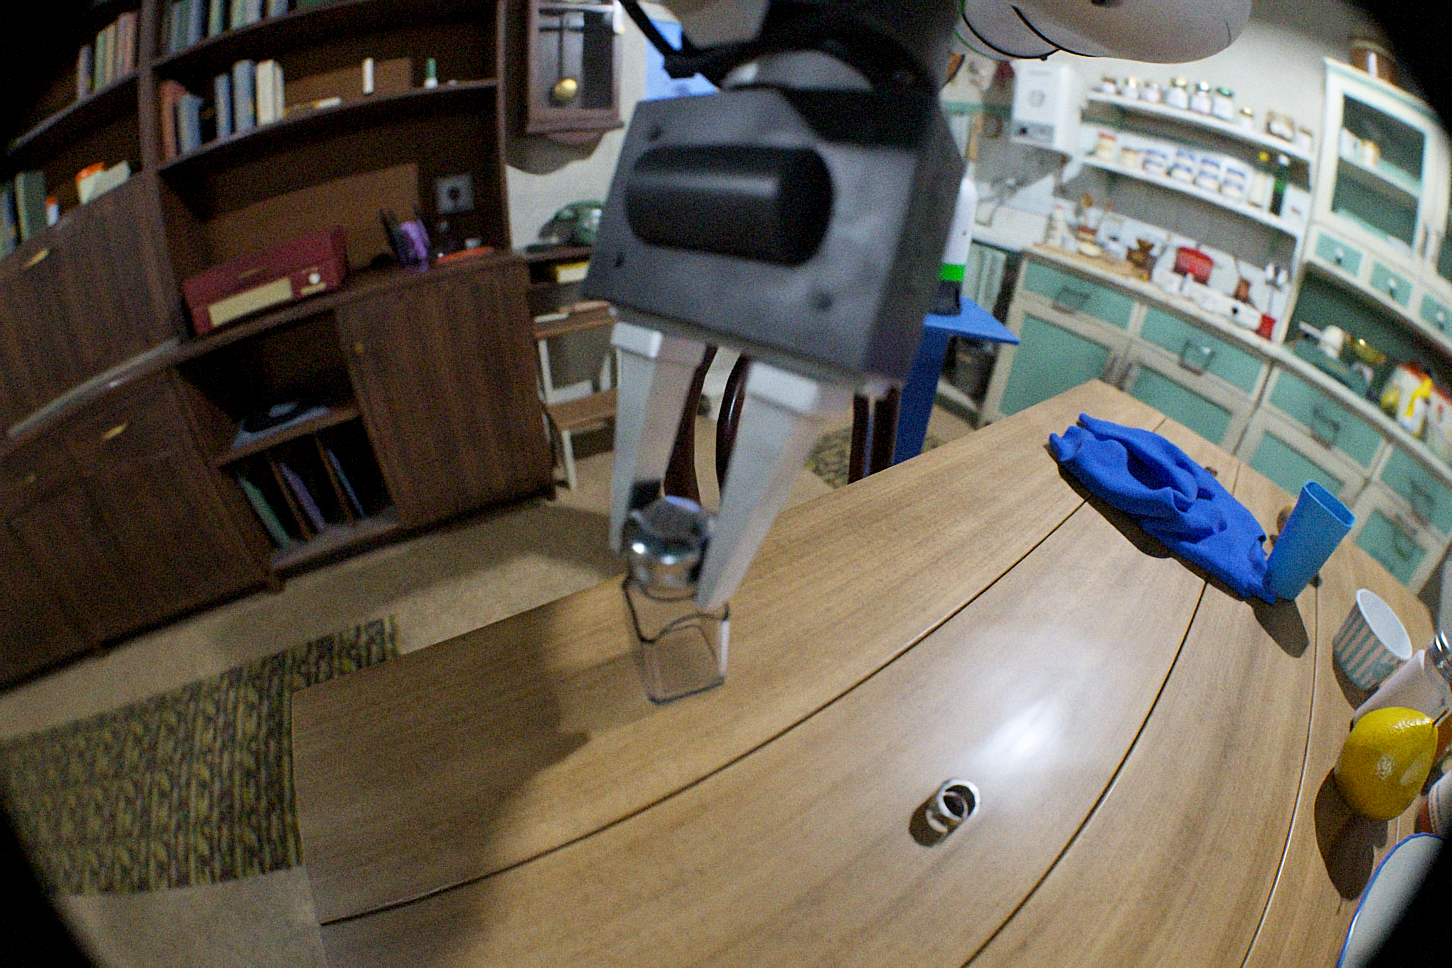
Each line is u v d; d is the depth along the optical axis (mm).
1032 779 194
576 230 1461
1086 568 319
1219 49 91
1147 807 167
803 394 150
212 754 675
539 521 1495
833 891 160
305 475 1222
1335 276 733
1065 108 1411
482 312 1139
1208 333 1099
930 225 132
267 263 783
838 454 1874
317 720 195
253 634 992
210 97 624
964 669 253
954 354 2633
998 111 1813
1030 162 1821
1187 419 1253
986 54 349
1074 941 123
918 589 304
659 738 219
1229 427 1116
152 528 774
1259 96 794
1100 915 129
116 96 333
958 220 722
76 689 590
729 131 142
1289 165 801
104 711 601
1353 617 198
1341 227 641
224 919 396
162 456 743
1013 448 462
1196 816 154
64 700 535
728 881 164
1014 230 2036
